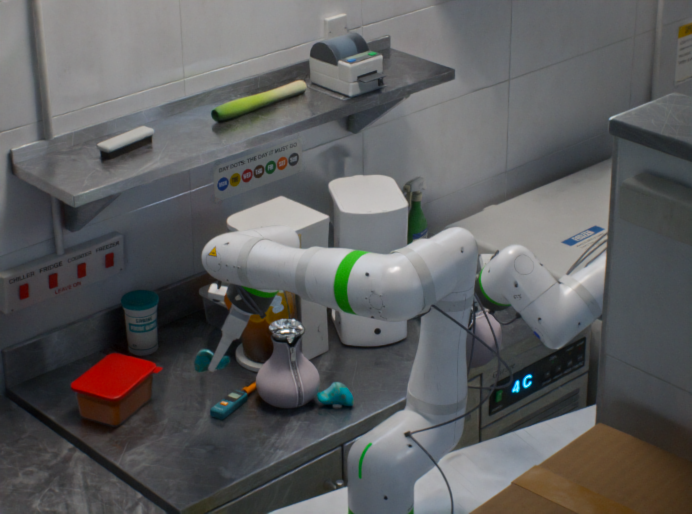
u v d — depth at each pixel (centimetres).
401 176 456.4
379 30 432.2
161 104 386.9
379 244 384.8
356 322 393.6
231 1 393.6
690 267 188.5
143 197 393.5
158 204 397.5
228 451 354.0
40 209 373.3
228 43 397.1
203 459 351.2
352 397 369.7
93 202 365.9
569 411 424.4
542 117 492.7
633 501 180.6
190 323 408.9
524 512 178.9
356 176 401.0
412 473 315.9
